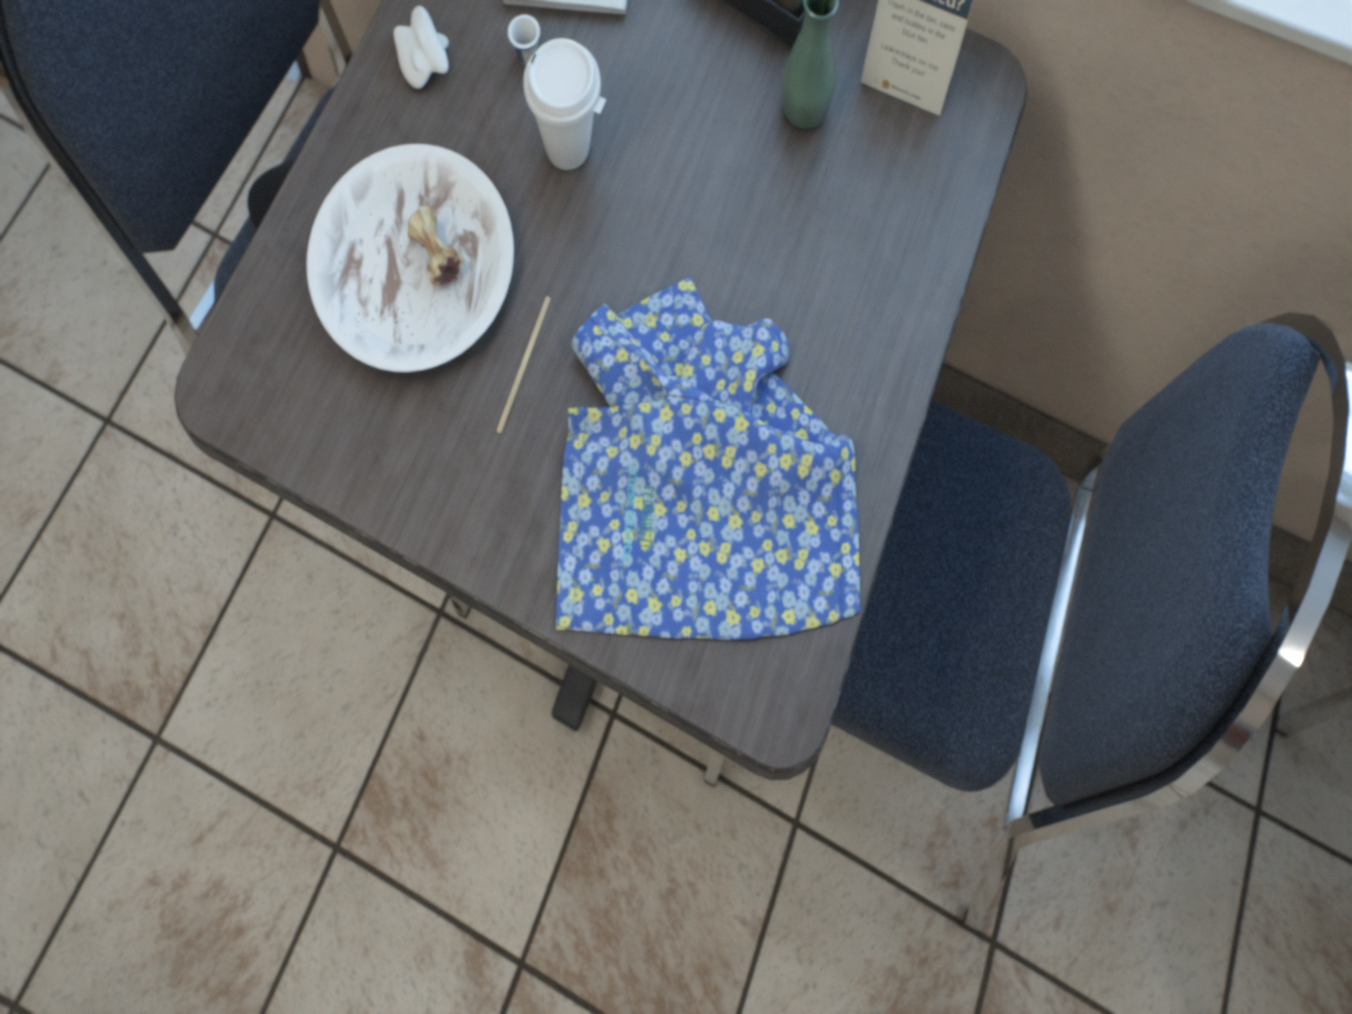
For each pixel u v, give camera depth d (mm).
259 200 1603
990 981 1769
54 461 2010
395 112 1338
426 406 1219
